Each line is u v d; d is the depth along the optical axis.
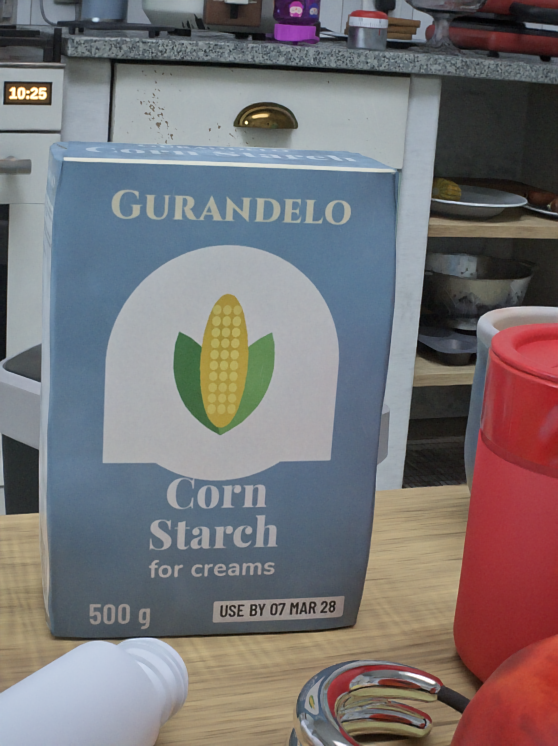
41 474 0.407
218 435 0.390
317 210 0.377
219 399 0.387
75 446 0.381
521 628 0.367
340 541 0.410
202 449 0.390
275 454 0.396
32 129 1.788
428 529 0.508
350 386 0.395
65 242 0.363
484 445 0.376
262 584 0.408
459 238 2.733
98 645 0.307
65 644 0.397
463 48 2.495
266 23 2.025
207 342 0.381
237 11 1.968
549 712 0.261
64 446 0.380
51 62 1.786
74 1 2.243
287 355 0.388
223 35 2.195
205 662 0.394
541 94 2.641
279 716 0.366
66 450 0.381
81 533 0.389
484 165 2.704
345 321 0.389
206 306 0.378
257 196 0.372
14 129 1.779
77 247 0.364
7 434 1.364
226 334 0.382
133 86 1.862
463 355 2.274
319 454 0.399
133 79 1.859
